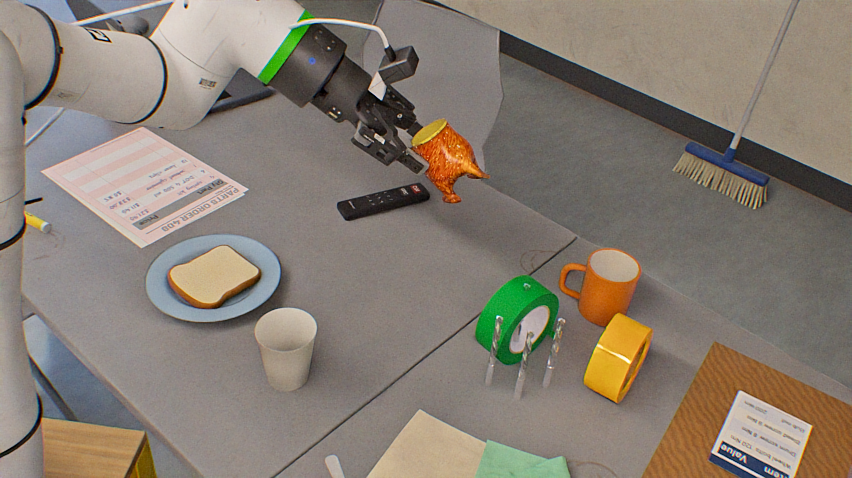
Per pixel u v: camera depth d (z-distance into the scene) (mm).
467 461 1033
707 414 1129
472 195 1493
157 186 1422
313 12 3767
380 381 1123
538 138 3075
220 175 1465
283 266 1291
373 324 1208
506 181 2828
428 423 1073
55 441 1008
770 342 2314
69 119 1564
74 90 829
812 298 2484
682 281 2489
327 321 1204
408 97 2119
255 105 1670
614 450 1070
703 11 2920
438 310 1245
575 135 3118
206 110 1011
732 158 2836
